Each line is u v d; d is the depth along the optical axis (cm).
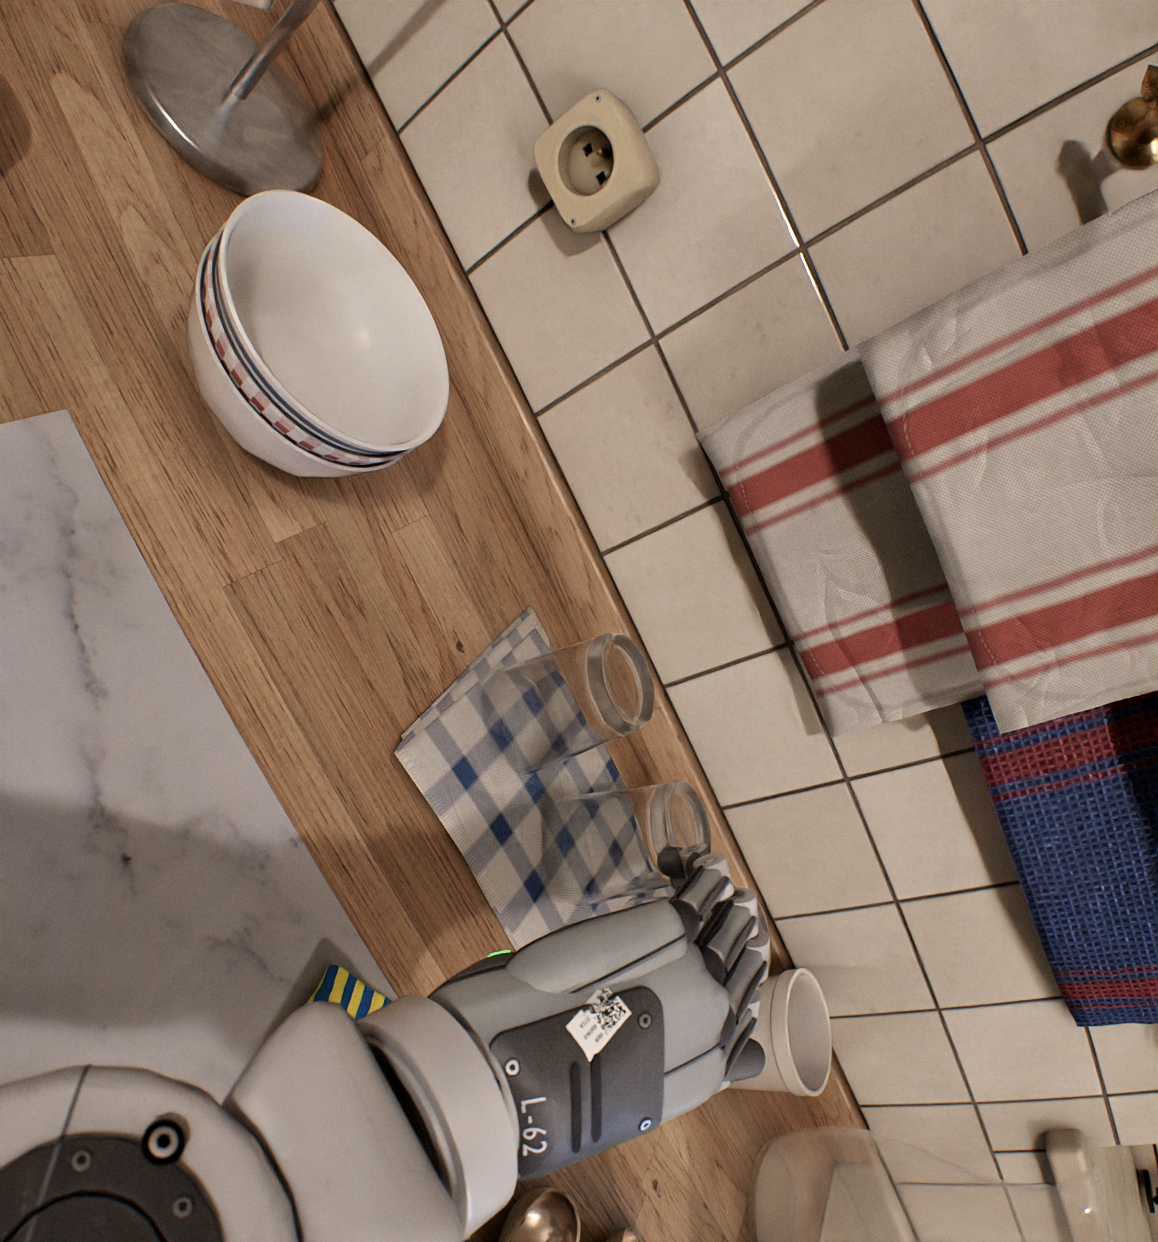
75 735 28.6
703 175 43.9
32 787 26.8
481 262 52.8
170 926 29.5
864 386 41.0
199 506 36.3
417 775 42.2
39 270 32.3
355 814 38.7
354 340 42.2
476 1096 12.7
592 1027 14.7
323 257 39.6
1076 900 46.4
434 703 45.3
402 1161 11.0
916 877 55.3
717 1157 54.9
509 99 47.1
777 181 42.3
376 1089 11.7
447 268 52.9
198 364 33.2
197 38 42.7
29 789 26.7
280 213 35.8
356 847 38.1
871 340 35.8
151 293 37.1
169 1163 9.0
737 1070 19.5
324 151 51.9
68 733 28.4
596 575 57.1
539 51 45.1
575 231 45.9
